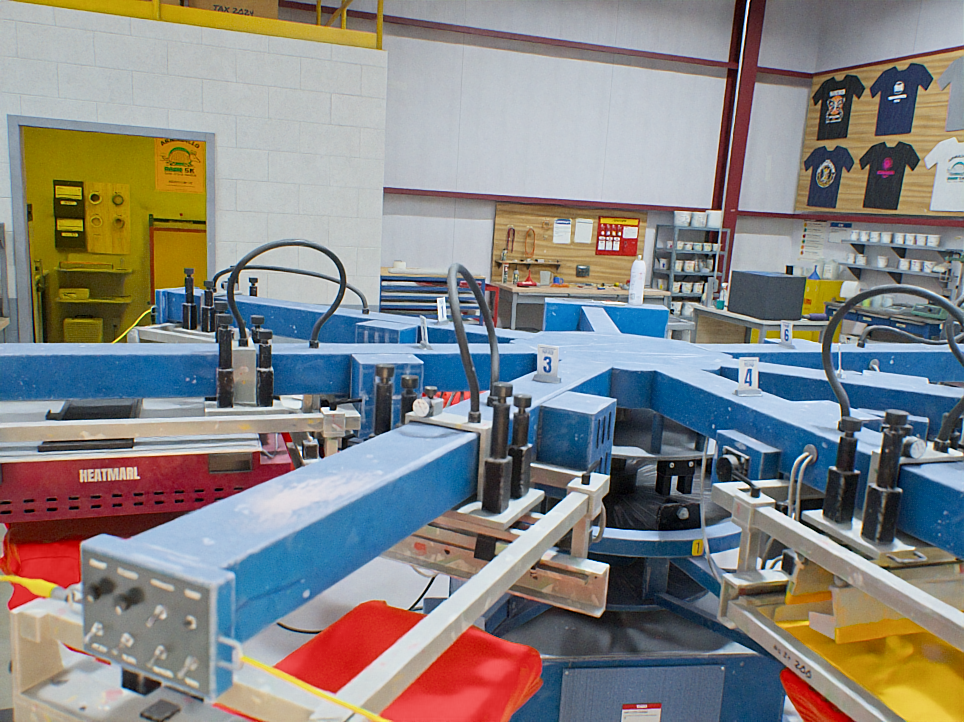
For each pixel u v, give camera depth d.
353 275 5.838
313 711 0.928
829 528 1.589
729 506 1.744
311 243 2.194
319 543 1.138
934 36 8.873
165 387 2.165
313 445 2.233
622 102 9.729
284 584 1.078
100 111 5.112
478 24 8.979
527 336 2.802
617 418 2.679
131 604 0.971
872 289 1.699
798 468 1.803
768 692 2.469
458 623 1.164
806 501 2.006
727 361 2.555
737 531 2.356
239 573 0.993
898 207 9.045
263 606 1.045
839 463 1.597
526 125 9.389
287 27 5.414
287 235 5.631
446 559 1.852
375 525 1.269
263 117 5.430
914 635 1.674
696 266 10.157
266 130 5.452
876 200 9.316
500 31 8.874
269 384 2.181
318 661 1.576
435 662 1.598
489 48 9.071
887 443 1.489
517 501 1.610
